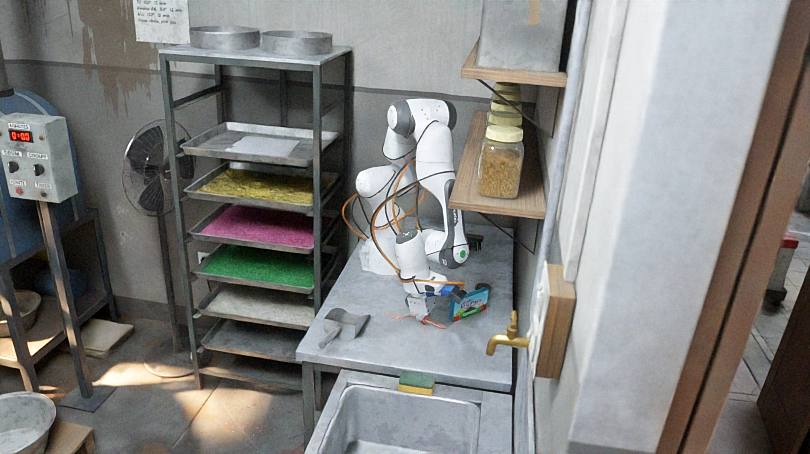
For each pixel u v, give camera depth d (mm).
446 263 1706
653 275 673
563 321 871
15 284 2893
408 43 2363
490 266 2232
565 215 1098
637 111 618
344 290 2006
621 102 708
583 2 1004
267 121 2597
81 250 3061
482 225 2586
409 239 1700
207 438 2406
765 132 604
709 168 614
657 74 586
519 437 1269
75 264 3106
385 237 2077
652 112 601
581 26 1019
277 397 2667
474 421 1474
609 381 740
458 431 1528
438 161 1693
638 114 611
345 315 1859
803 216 5257
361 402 1543
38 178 2083
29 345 2584
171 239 2934
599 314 704
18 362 2487
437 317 1885
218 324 2736
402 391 1512
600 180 787
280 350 2627
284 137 2516
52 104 2742
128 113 2694
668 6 559
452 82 2396
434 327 1832
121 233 2972
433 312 1911
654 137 611
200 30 2262
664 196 635
